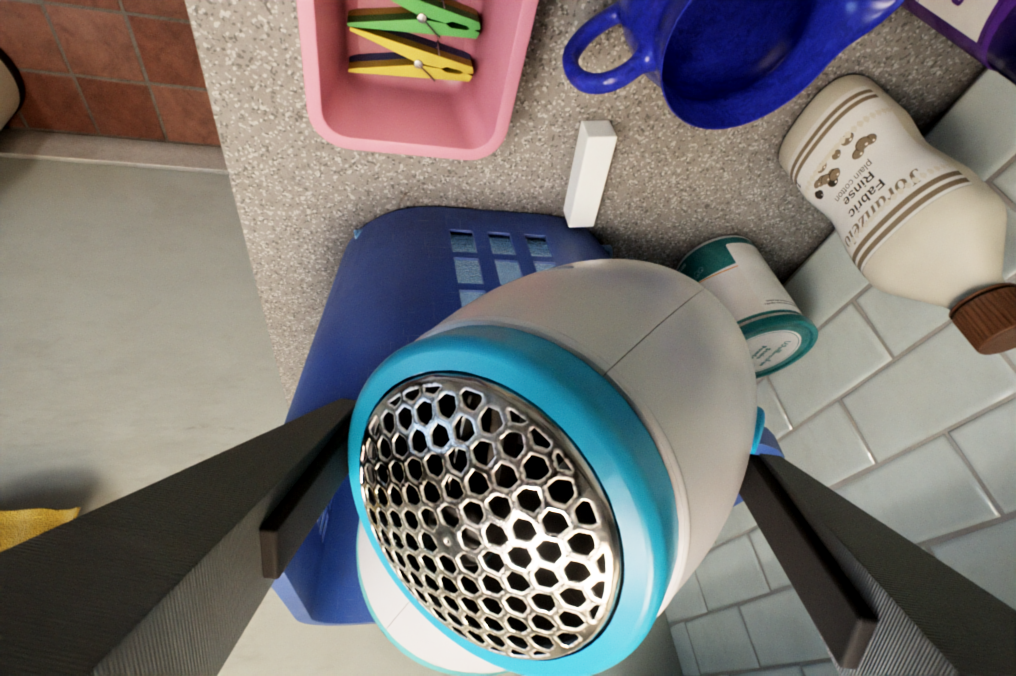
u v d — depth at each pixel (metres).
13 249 1.049
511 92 0.329
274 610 0.761
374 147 0.348
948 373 0.443
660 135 0.439
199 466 0.061
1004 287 0.310
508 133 0.419
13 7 1.041
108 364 0.941
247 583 0.055
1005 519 0.402
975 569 0.420
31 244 1.065
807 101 0.429
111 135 1.289
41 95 1.188
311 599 0.592
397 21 0.318
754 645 0.663
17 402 0.867
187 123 1.288
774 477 0.075
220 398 0.945
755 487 0.077
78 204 1.155
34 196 1.144
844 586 0.055
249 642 0.731
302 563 0.499
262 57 0.347
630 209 0.504
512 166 0.446
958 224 0.321
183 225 1.179
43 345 0.938
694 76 0.339
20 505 0.776
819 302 0.576
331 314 0.390
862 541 0.059
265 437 0.069
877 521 0.064
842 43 0.265
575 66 0.306
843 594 0.054
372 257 0.417
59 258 1.058
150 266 1.091
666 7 0.262
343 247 0.496
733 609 0.703
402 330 0.346
